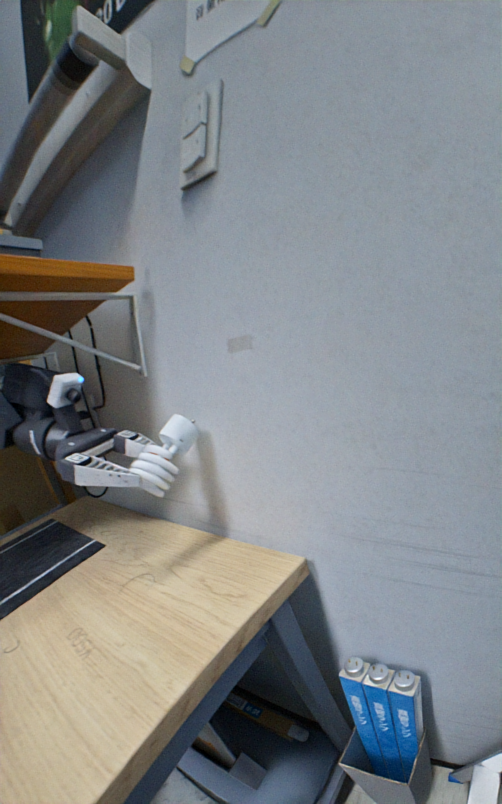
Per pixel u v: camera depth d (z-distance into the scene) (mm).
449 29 82
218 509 383
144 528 388
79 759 95
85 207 160
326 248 201
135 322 251
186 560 332
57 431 173
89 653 172
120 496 455
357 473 307
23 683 113
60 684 132
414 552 341
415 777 432
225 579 312
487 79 107
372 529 338
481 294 207
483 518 304
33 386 140
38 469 364
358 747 483
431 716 542
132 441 257
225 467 341
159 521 414
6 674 109
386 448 287
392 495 311
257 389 280
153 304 241
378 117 133
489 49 91
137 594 259
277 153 151
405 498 310
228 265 214
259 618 285
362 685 400
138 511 457
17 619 160
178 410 313
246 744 557
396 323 229
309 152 152
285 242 200
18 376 126
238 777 420
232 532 399
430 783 649
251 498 356
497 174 154
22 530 314
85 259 205
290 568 345
